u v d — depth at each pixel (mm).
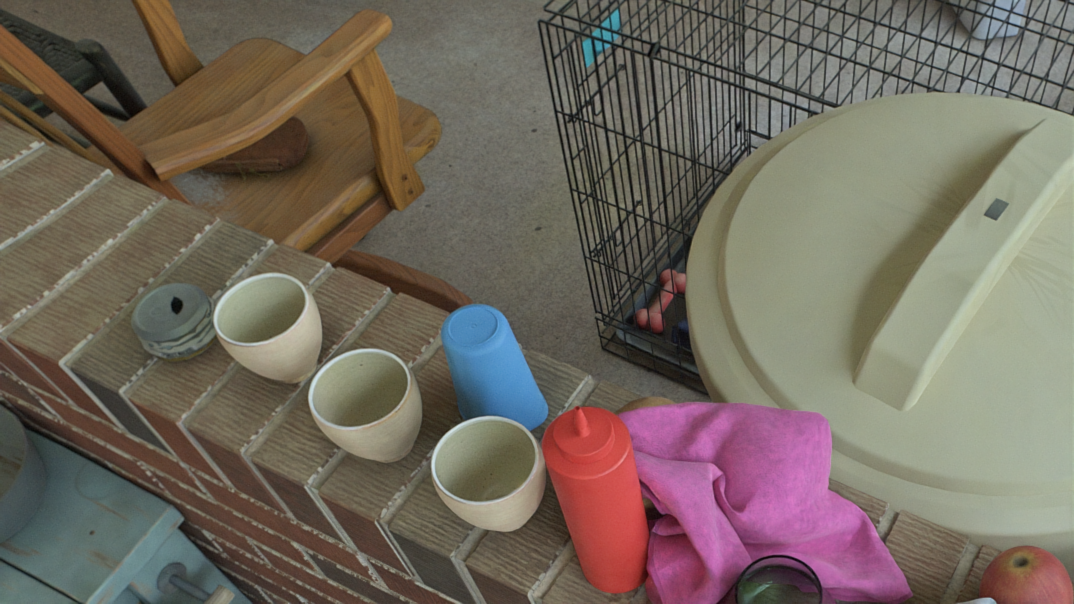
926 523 765
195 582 1186
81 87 1670
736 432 708
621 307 1815
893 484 809
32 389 939
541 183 2169
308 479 769
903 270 864
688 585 680
